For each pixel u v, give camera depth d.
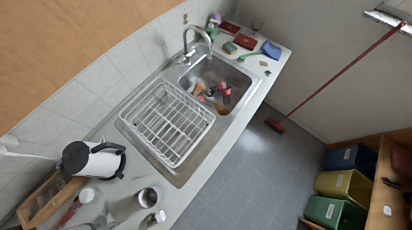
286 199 1.285
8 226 0.468
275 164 1.438
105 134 0.658
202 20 0.848
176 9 0.626
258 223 1.201
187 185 0.569
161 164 0.603
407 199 0.736
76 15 0.139
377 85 0.795
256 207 1.262
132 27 0.209
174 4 0.245
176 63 0.851
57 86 0.166
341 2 0.649
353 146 1.170
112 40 0.195
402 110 0.781
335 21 0.727
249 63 0.857
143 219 0.508
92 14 0.152
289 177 1.376
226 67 0.886
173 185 0.568
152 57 0.710
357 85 0.883
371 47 0.647
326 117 1.271
